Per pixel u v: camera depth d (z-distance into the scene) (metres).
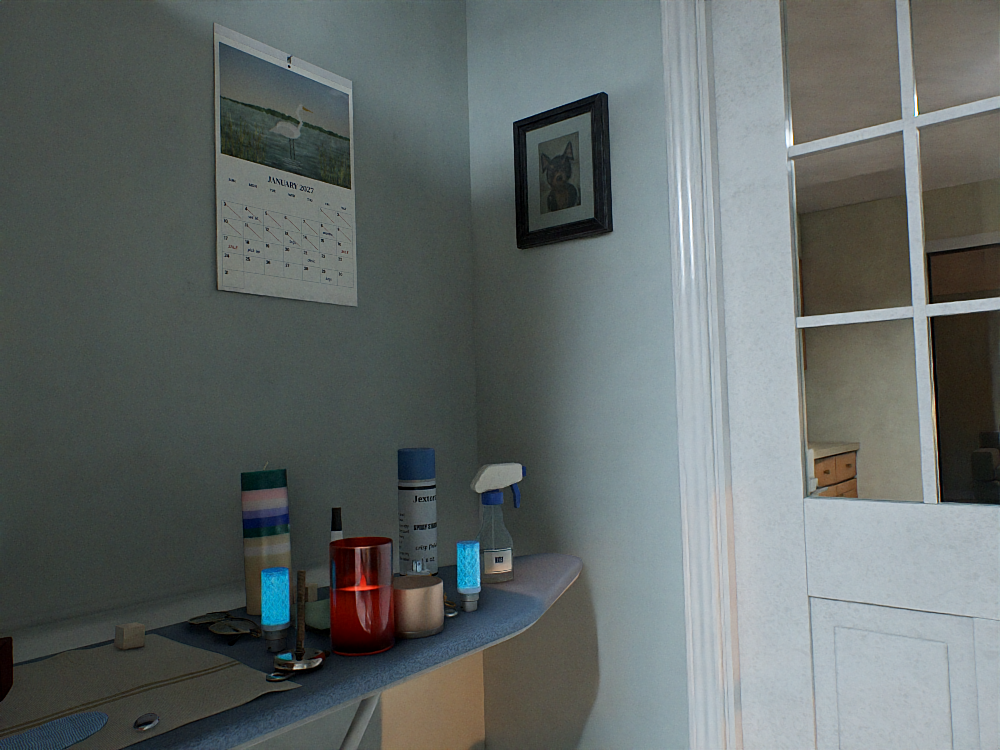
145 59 1.083
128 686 0.764
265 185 1.224
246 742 0.687
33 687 0.772
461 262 1.610
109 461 1.014
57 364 0.969
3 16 0.941
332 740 1.279
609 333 1.415
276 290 1.228
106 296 1.022
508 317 1.572
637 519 1.369
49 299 0.966
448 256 1.578
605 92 1.433
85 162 1.010
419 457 1.200
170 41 1.115
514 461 1.554
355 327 1.367
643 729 1.352
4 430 0.918
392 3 1.487
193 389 1.114
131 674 0.804
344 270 1.344
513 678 1.543
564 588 1.215
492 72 1.615
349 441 1.342
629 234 1.393
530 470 1.527
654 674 1.341
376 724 1.357
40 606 0.939
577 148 1.451
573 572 1.288
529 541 1.524
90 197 1.013
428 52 1.563
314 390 1.288
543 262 1.517
